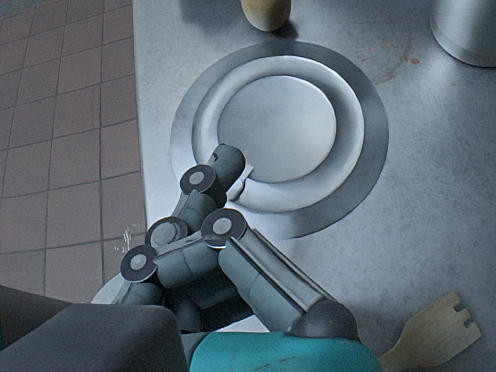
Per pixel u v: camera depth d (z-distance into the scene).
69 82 1.537
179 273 0.101
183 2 0.370
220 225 0.109
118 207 1.118
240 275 0.093
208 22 0.344
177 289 0.110
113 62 1.566
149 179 0.250
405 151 0.224
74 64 1.604
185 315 0.102
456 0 0.226
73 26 1.784
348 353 0.064
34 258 1.030
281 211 0.215
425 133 0.228
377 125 0.240
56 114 1.432
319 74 0.279
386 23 0.298
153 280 0.100
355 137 0.238
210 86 0.293
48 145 1.336
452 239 0.179
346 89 0.265
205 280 0.112
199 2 0.365
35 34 1.809
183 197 0.149
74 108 1.435
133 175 1.190
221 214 0.113
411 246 0.183
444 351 0.135
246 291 0.090
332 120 0.251
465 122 0.225
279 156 0.242
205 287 0.110
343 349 0.065
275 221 0.212
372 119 0.244
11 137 1.392
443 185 0.202
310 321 0.075
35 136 1.375
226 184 0.156
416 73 0.261
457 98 0.238
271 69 0.292
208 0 0.364
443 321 0.146
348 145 0.236
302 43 0.303
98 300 0.877
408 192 0.205
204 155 0.254
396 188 0.209
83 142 1.317
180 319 0.100
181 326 0.098
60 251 1.038
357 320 0.163
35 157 1.307
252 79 0.290
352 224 0.201
